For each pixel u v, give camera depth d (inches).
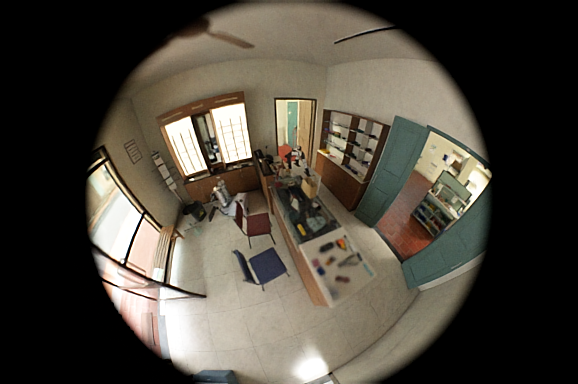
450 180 53.86
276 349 34.76
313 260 40.67
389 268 62.89
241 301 53.58
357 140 81.68
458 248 22.63
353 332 38.46
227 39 13.53
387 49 21.95
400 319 34.99
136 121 40.05
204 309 45.98
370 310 45.90
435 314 17.18
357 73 53.29
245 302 53.42
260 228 72.06
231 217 99.25
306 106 112.70
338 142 102.54
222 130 81.92
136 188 46.78
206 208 106.40
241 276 64.85
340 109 84.73
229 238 84.44
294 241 56.06
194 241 79.67
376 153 64.14
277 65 63.55
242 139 95.82
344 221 95.84
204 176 93.02
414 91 29.29
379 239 80.94
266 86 73.83
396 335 25.30
